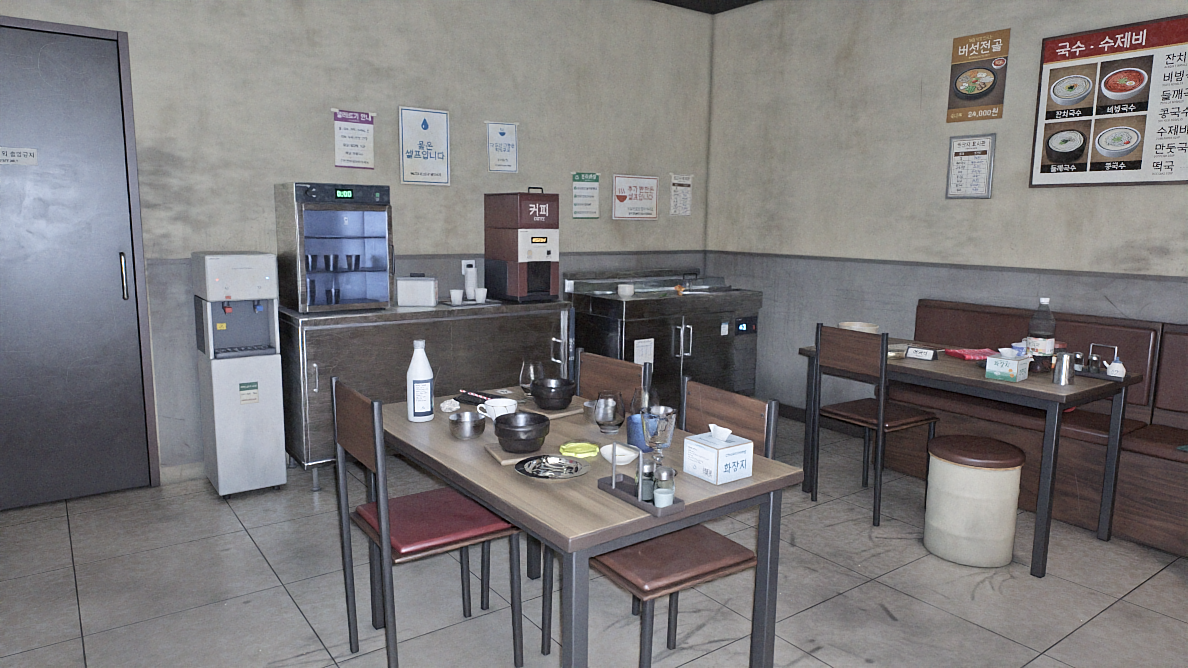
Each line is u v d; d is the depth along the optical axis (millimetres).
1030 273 3847
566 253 4963
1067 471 3403
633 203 5237
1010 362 2935
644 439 1957
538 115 4720
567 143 4871
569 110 4849
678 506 1569
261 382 3557
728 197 5475
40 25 3234
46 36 3252
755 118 5218
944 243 4201
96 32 3351
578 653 1536
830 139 4745
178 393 3722
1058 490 3440
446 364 3966
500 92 4548
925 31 4198
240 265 3441
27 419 3379
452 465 1855
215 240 3738
